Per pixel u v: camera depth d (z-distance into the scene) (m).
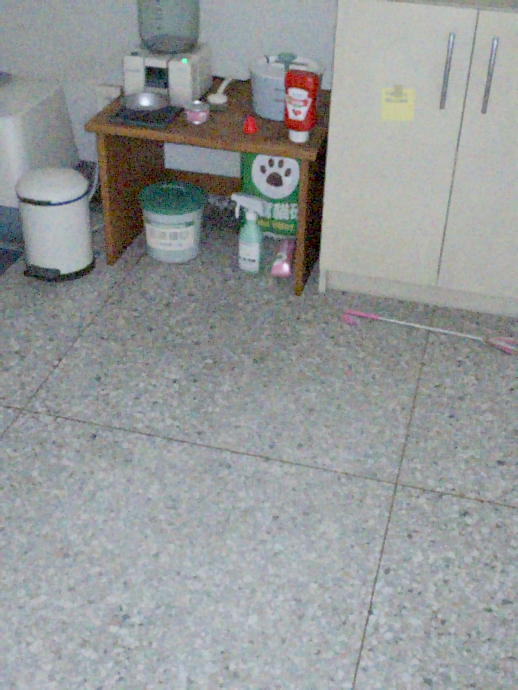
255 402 2.096
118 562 1.694
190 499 1.834
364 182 2.272
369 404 2.101
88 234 2.502
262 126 2.358
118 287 2.495
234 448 1.964
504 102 2.078
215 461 1.928
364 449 1.972
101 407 2.067
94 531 1.756
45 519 1.779
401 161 2.217
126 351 2.249
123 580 1.660
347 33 2.085
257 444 1.977
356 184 2.280
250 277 2.557
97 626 1.575
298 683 1.493
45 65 2.793
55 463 1.910
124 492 1.845
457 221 2.264
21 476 1.876
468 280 2.344
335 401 2.107
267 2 2.517
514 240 2.252
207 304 2.435
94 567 1.683
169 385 2.140
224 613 1.605
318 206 2.515
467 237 2.280
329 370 2.206
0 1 2.718
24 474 1.881
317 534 1.765
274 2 2.512
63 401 2.081
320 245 2.662
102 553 1.711
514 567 1.709
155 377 2.164
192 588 1.649
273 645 1.553
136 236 2.727
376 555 1.725
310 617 1.603
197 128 2.335
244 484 1.874
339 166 2.266
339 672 1.513
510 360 2.260
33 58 2.791
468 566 1.708
